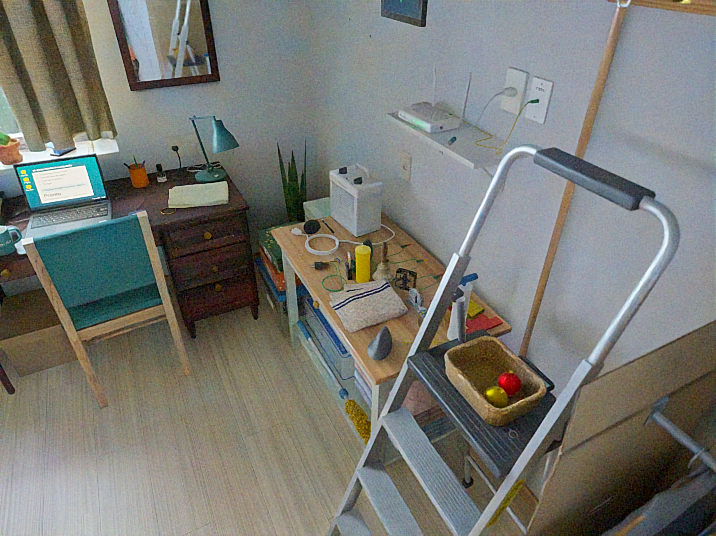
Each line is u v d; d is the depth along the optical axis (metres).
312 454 2.037
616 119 1.133
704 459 0.840
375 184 1.996
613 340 0.876
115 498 1.876
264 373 2.407
